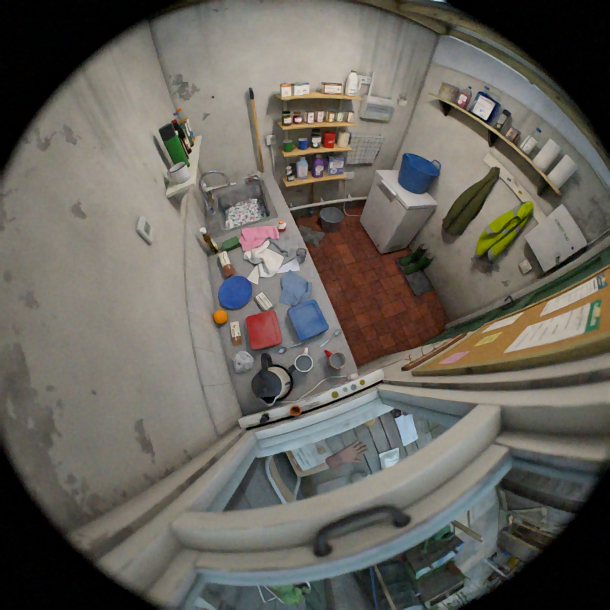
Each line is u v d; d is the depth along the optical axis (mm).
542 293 666
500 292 1185
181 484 207
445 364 437
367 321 1938
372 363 1513
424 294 2069
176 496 177
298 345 936
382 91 911
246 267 1069
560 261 519
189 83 524
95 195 218
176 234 698
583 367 65
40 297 100
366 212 2098
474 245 1322
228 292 1008
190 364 561
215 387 663
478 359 322
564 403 70
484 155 799
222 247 1114
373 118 1158
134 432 224
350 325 1918
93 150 166
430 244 1889
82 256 200
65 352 138
